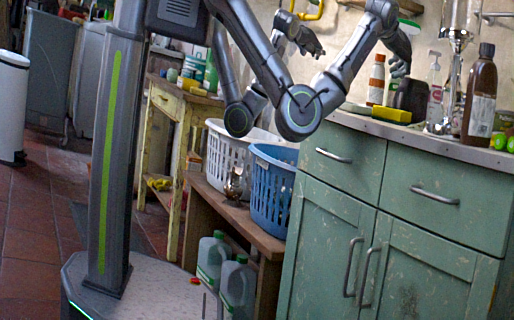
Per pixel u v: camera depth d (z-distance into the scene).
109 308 1.080
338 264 1.196
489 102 0.981
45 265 1.544
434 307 0.924
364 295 1.086
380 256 1.076
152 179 2.597
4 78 2.406
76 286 1.103
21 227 1.739
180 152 2.237
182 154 2.244
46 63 3.204
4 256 1.449
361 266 1.118
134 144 1.346
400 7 1.709
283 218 1.583
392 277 1.040
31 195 2.145
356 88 1.939
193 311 1.272
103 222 1.179
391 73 1.459
